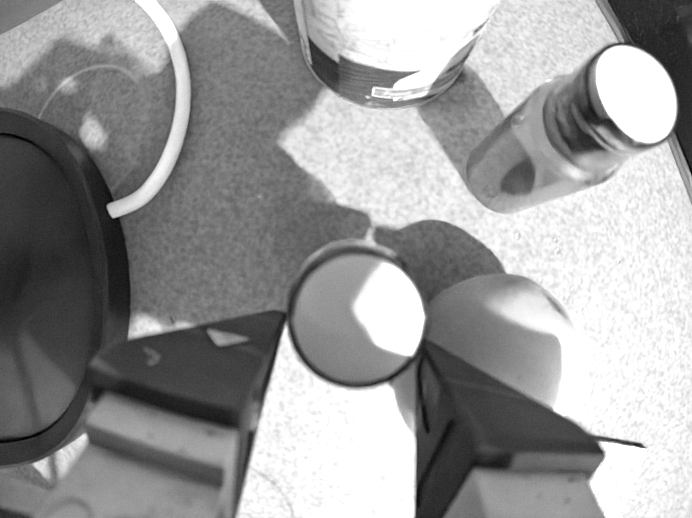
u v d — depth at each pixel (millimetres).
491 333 118
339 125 181
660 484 179
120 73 181
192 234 180
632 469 174
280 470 179
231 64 181
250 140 181
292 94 181
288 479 179
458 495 65
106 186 177
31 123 159
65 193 165
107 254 160
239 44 181
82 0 181
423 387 106
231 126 181
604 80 81
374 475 179
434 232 180
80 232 165
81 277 164
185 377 64
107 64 181
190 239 180
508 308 121
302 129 181
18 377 163
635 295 180
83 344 164
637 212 181
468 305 127
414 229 180
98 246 157
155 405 60
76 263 164
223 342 83
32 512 52
